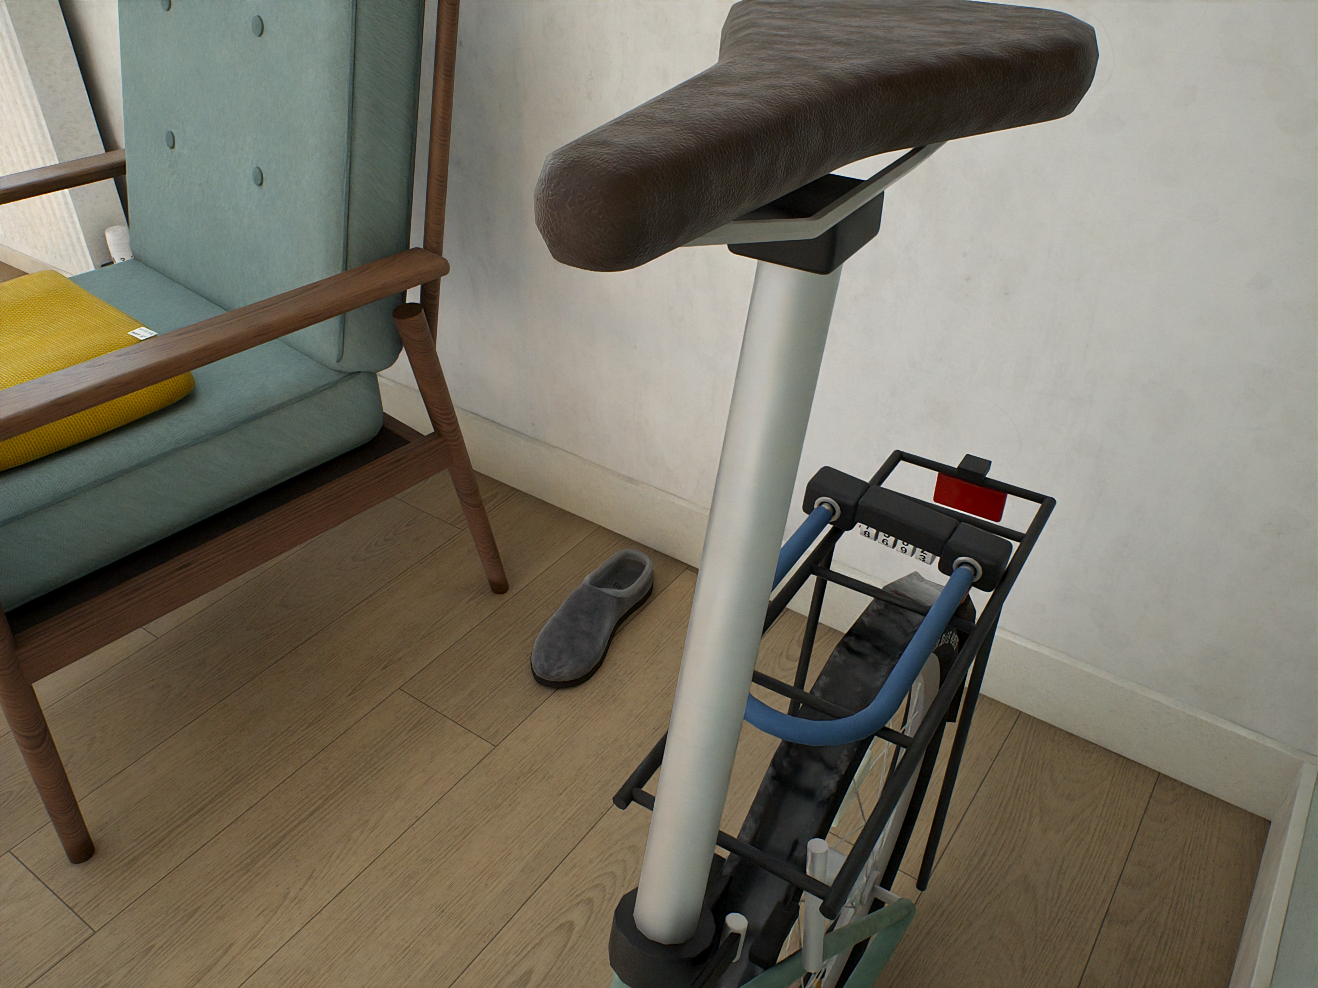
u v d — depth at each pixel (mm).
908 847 1218
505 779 1295
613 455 1645
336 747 1335
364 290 1154
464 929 1129
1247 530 1111
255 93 1225
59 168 1482
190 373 1190
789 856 661
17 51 1861
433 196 1228
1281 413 1034
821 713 707
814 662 1467
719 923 662
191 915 1140
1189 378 1070
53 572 1085
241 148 1271
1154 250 1029
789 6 415
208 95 1294
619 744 1342
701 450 1527
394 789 1281
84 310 1241
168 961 1096
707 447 1517
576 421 1657
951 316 1191
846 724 612
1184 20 922
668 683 1432
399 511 1755
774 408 404
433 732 1357
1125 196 1021
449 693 1414
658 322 1455
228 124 1278
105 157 1525
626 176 255
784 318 392
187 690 1415
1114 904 1158
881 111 336
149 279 1476
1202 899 1164
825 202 374
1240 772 1242
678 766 468
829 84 322
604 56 1294
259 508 1246
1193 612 1194
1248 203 962
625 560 1600
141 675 1438
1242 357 1030
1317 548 1077
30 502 1051
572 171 256
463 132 1496
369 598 1573
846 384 1321
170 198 1416
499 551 1668
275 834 1227
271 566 1634
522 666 1457
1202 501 1124
